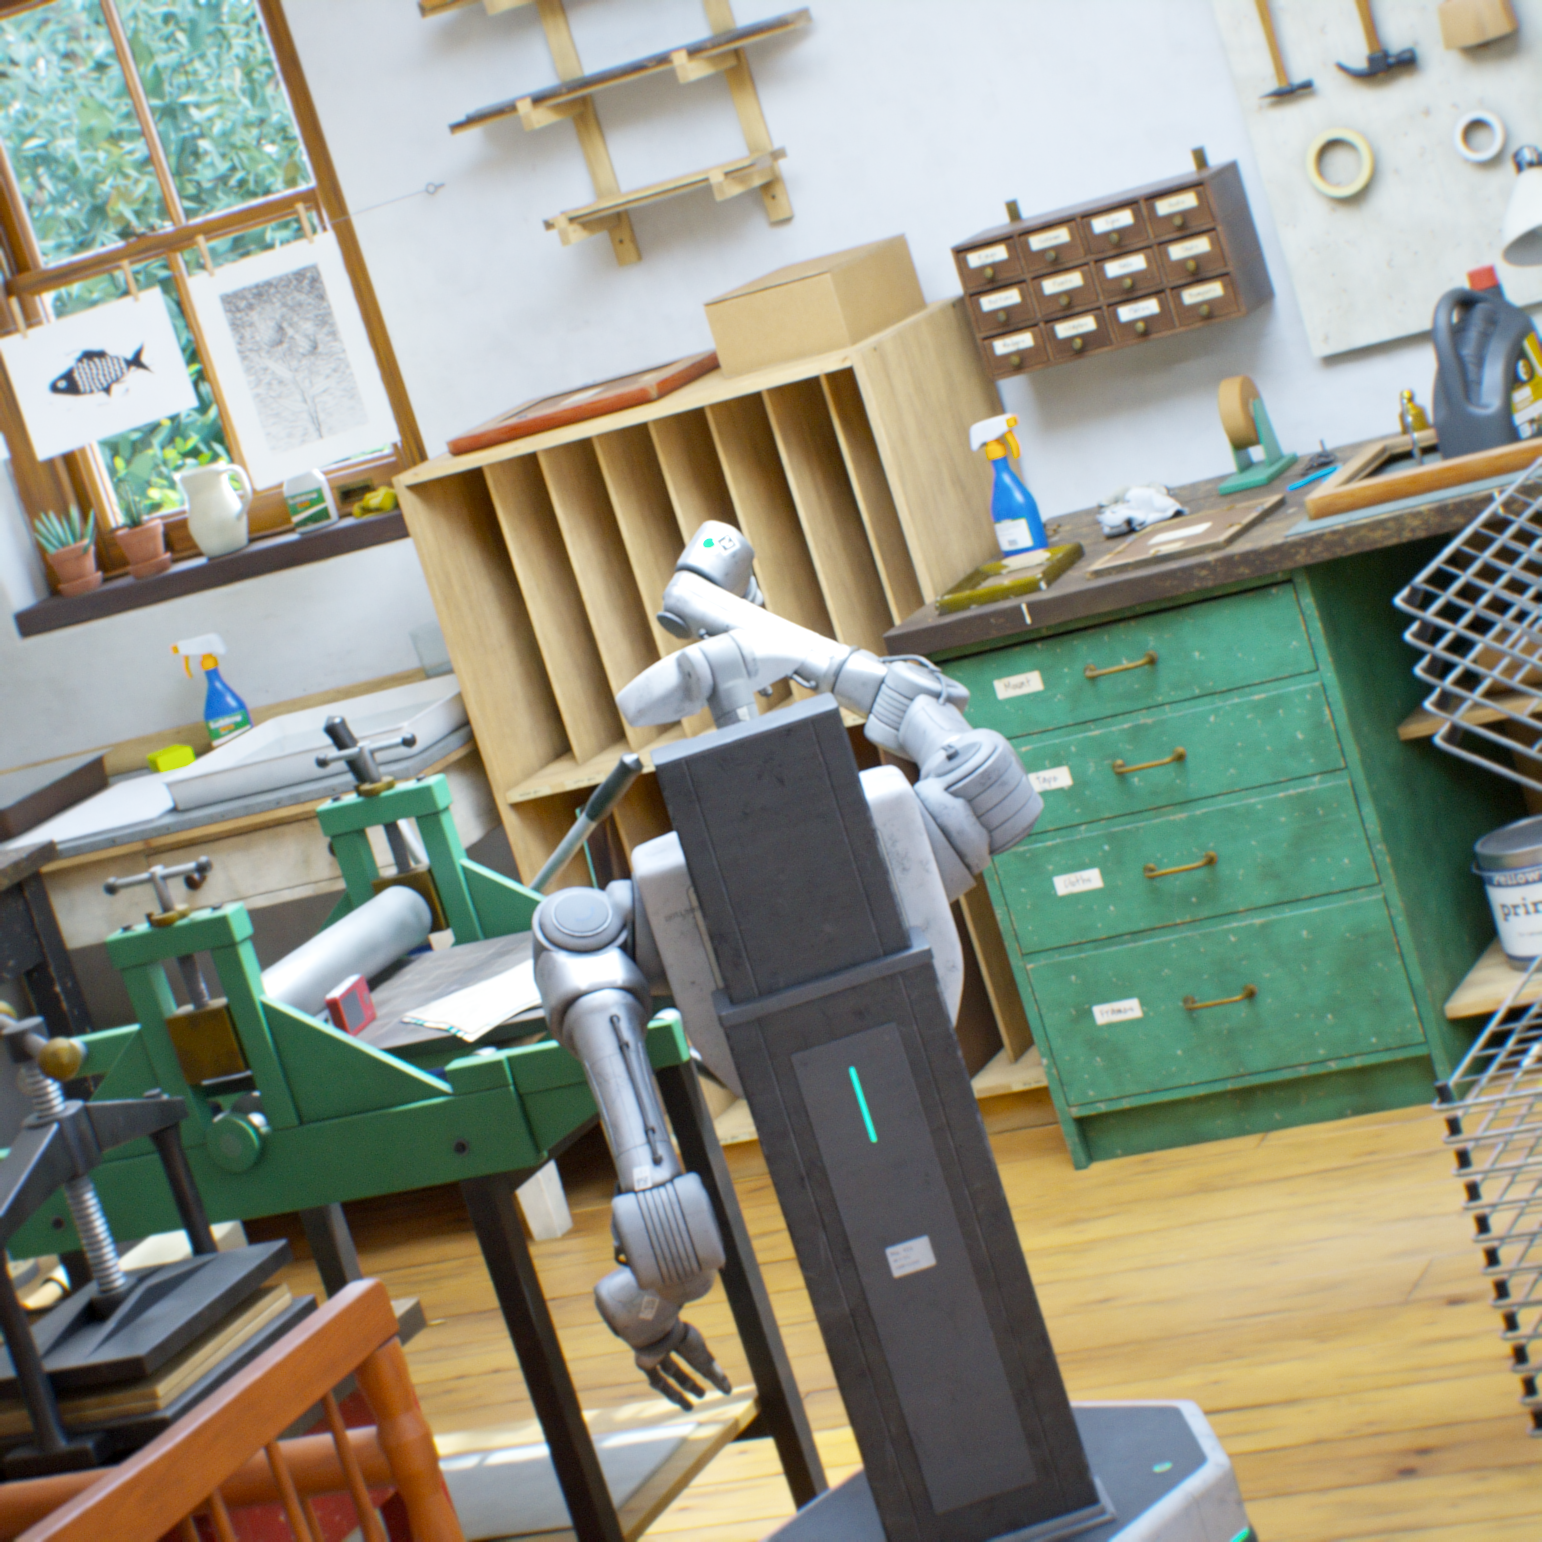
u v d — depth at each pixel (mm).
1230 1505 4758
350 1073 5150
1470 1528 5053
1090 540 7035
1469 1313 5744
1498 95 6925
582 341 7711
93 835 7628
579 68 7550
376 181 7780
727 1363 6516
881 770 4819
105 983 8497
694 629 5316
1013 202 7324
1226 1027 6746
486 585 7508
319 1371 4222
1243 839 6648
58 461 8358
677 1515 5934
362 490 8163
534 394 7777
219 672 8070
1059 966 6828
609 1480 5499
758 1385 5659
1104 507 7187
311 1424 4835
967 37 7278
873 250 7190
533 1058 5046
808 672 5261
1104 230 7097
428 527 7375
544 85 7602
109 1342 4826
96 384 7476
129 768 8289
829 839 4581
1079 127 7246
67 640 8307
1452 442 6477
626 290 7650
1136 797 6697
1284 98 7061
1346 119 7031
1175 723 6638
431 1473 4348
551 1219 7477
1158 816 6694
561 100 7411
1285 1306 5992
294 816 7464
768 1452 6070
